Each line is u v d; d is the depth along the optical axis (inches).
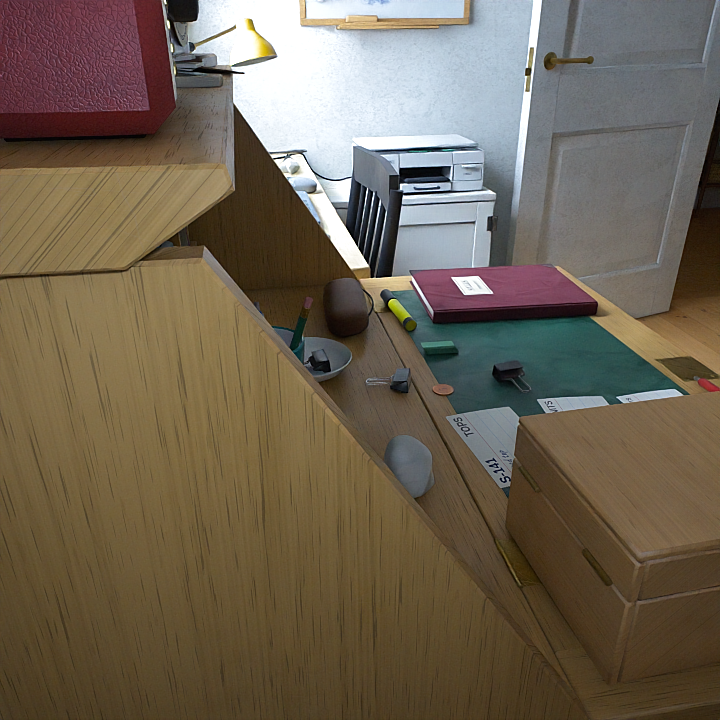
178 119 12.01
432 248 85.83
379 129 92.38
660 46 88.37
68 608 10.79
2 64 8.27
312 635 12.11
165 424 9.57
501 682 13.73
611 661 15.52
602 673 15.99
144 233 7.98
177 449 9.80
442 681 13.38
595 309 36.79
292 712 12.98
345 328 33.58
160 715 12.33
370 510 11.01
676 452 17.36
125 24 8.42
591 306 36.67
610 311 37.37
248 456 10.08
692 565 14.48
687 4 87.44
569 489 16.55
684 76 92.08
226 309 8.94
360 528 11.15
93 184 7.63
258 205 38.72
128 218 7.87
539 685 14.01
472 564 19.45
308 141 91.39
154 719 12.35
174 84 9.23
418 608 12.29
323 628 12.08
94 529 10.18
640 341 33.66
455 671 13.31
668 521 14.90
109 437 9.50
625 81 88.04
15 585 10.39
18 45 8.23
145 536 10.42
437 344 32.39
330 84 88.59
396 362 31.60
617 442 17.78
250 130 36.78
